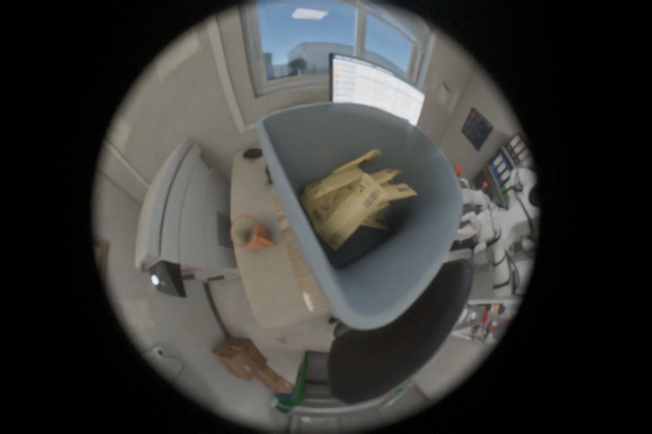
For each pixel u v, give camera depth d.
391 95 0.225
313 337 0.696
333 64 0.131
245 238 0.307
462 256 0.253
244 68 0.126
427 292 0.143
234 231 0.259
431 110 0.416
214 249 0.334
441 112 0.378
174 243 0.148
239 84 0.196
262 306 0.253
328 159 0.309
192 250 0.217
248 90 0.248
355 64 0.124
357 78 0.177
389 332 0.132
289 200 0.078
